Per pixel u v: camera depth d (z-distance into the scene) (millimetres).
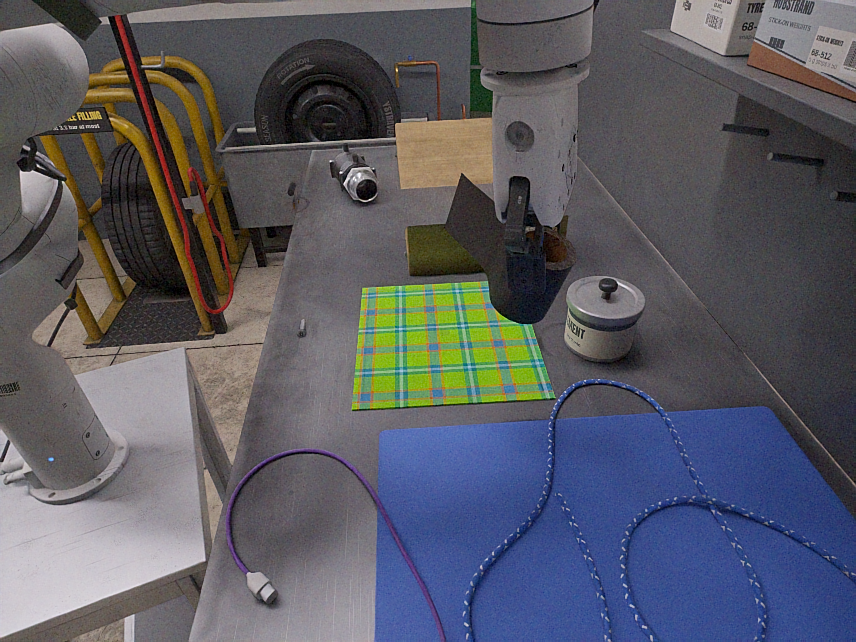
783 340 597
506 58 347
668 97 800
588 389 628
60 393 666
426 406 613
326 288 814
